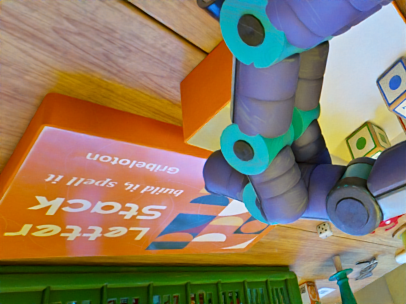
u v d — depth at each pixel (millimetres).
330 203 91
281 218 87
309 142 101
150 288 352
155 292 360
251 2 63
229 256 440
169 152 223
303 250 536
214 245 349
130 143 204
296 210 88
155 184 241
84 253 269
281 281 529
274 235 447
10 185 192
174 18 181
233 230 341
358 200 88
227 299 430
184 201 271
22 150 185
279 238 461
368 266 735
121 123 205
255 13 64
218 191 100
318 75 93
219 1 136
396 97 265
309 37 67
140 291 348
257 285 484
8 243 226
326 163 106
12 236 223
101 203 233
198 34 193
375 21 235
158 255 364
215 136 212
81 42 171
